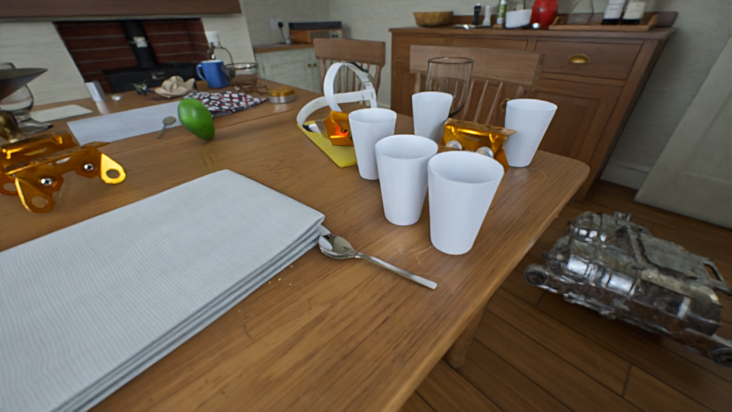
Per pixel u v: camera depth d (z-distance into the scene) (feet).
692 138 4.769
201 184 1.487
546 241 4.782
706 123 4.593
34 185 1.371
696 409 2.749
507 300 3.829
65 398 0.650
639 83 4.605
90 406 0.683
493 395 2.889
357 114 1.559
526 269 3.570
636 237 3.609
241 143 2.120
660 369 3.059
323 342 0.817
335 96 2.317
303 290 0.973
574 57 4.759
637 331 3.421
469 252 1.108
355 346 0.805
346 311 0.901
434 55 3.124
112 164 1.604
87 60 6.777
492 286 0.977
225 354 0.795
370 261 1.043
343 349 0.799
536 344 3.317
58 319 0.840
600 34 4.412
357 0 9.416
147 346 0.770
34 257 1.048
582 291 3.302
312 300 0.938
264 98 3.209
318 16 10.305
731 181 4.681
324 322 0.870
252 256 1.039
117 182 1.635
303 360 0.776
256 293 0.967
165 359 0.787
